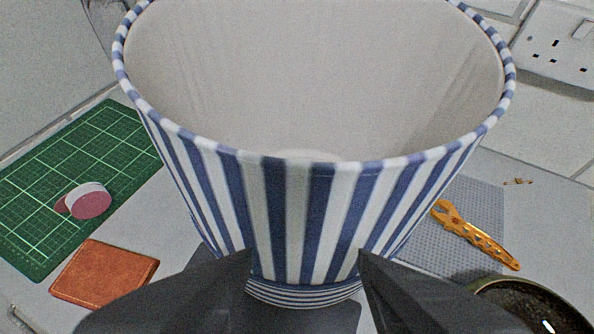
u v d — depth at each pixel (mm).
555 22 363
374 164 134
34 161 486
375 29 336
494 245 432
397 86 356
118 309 71
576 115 447
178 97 291
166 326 67
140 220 434
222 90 361
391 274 102
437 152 141
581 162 492
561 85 429
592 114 435
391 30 325
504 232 453
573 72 390
